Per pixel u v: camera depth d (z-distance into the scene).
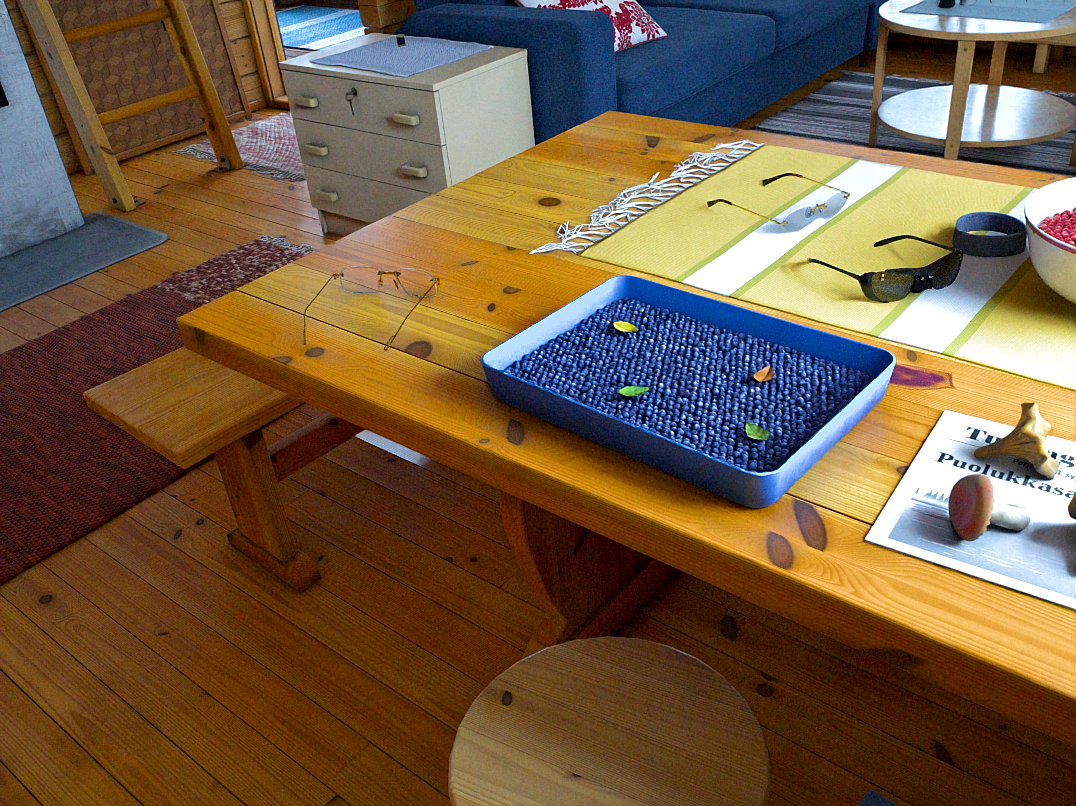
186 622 1.826
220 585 1.904
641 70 3.057
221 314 1.231
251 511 1.858
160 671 1.728
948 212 1.292
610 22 2.886
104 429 2.410
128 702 1.675
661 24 3.507
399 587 1.854
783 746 1.487
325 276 1.300
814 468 0.866
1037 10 3.073
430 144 2.797
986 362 0.982
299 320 1.198
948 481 0.832
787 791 1.423
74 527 2.089
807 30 3.739
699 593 1.772
